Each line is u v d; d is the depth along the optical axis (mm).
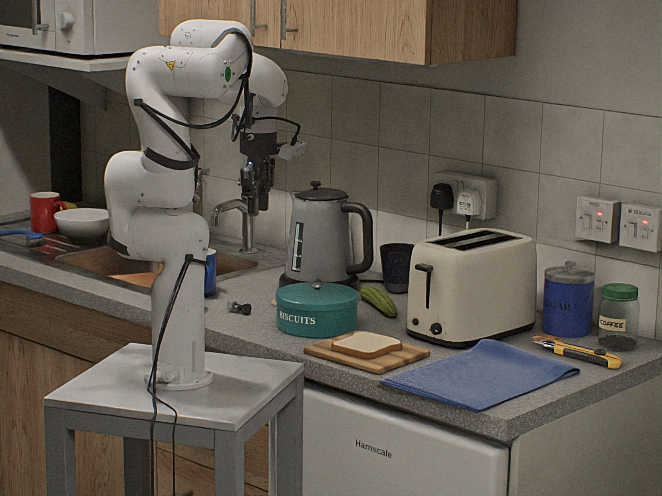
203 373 2657
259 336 2942
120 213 2577
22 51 3669
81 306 3342
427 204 3312
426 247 2896
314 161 3533
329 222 3215
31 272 3405
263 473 3006
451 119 3224
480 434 2622
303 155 3555
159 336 2442
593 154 2987
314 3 3048
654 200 2907
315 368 2792
